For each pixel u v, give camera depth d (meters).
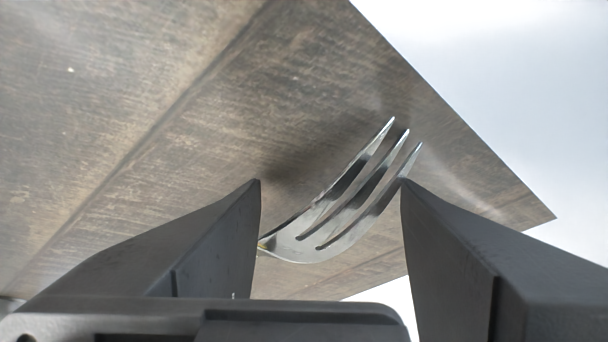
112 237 0.176
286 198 0.153
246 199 0.118
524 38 0.101
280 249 0.139
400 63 0.106
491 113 0.120
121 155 0.135
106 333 0.060
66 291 0.064
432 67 0.108
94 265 0.073
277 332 0.054
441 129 0.124
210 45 0.103
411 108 0.118
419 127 0.124
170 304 0.059
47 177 0.145
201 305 0.059
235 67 0.108
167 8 0.096
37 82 0.113
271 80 0.111
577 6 0.095
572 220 0.163
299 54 0.105
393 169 0.139
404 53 0.105
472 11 0.096
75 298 0.061
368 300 0.226
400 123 0.123
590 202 0.153
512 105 0.118
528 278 0.065
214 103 0.118
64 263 0.195
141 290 0.063
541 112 0.119
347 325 0.056
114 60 0.107
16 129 0.127
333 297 0.222
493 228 0.087
